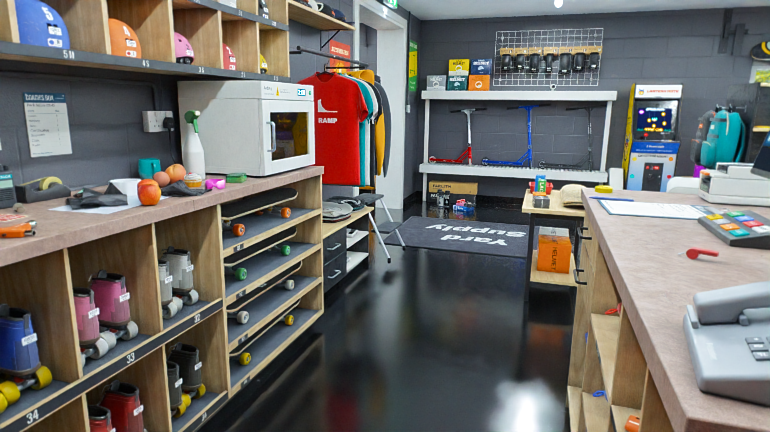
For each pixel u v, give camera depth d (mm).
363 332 2717
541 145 6209
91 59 1461
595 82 5884
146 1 1767
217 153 2202
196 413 1853
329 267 3152
